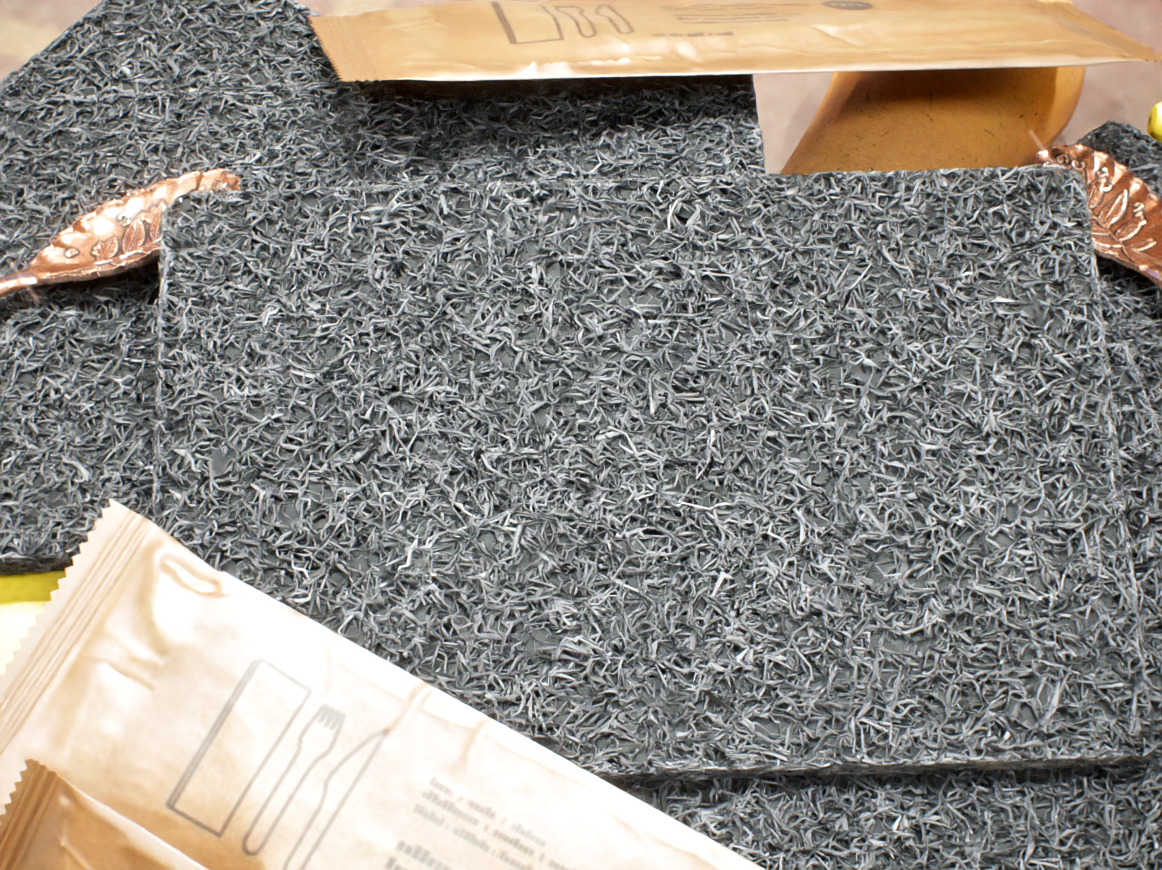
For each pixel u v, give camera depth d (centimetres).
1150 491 47.9
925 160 57.9
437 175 53.4
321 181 53.3
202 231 49.2
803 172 58.2
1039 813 45.5
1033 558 46.6
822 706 45.5
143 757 44.6
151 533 45.9
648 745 45.3
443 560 46.6
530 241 49.2
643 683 45.7
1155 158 58.2
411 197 49.4
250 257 49.0
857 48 54.8
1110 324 49.1
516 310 48.6
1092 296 48.7
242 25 57.0
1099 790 45.6
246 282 48.7
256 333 48.4
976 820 45.4
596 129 54.0
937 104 58.7
